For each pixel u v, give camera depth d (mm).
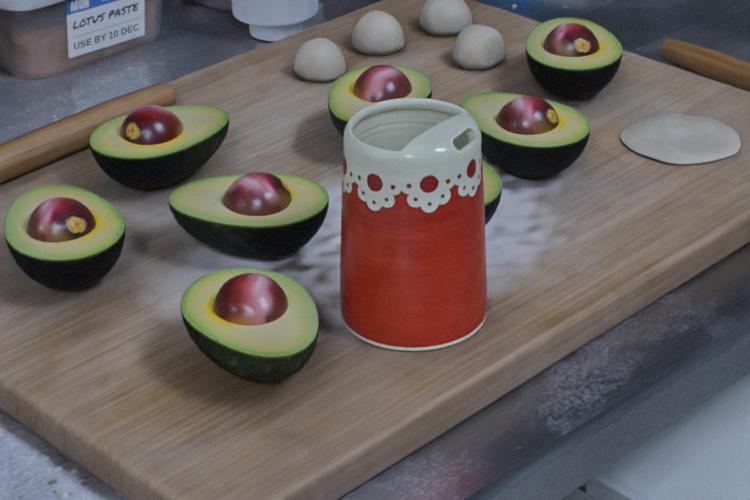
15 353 933
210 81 1255
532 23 1343
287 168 1126
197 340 888
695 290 1028
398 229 891
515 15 1359
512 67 1267
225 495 818
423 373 908
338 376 907
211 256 1024
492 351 926
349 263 923
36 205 1007
